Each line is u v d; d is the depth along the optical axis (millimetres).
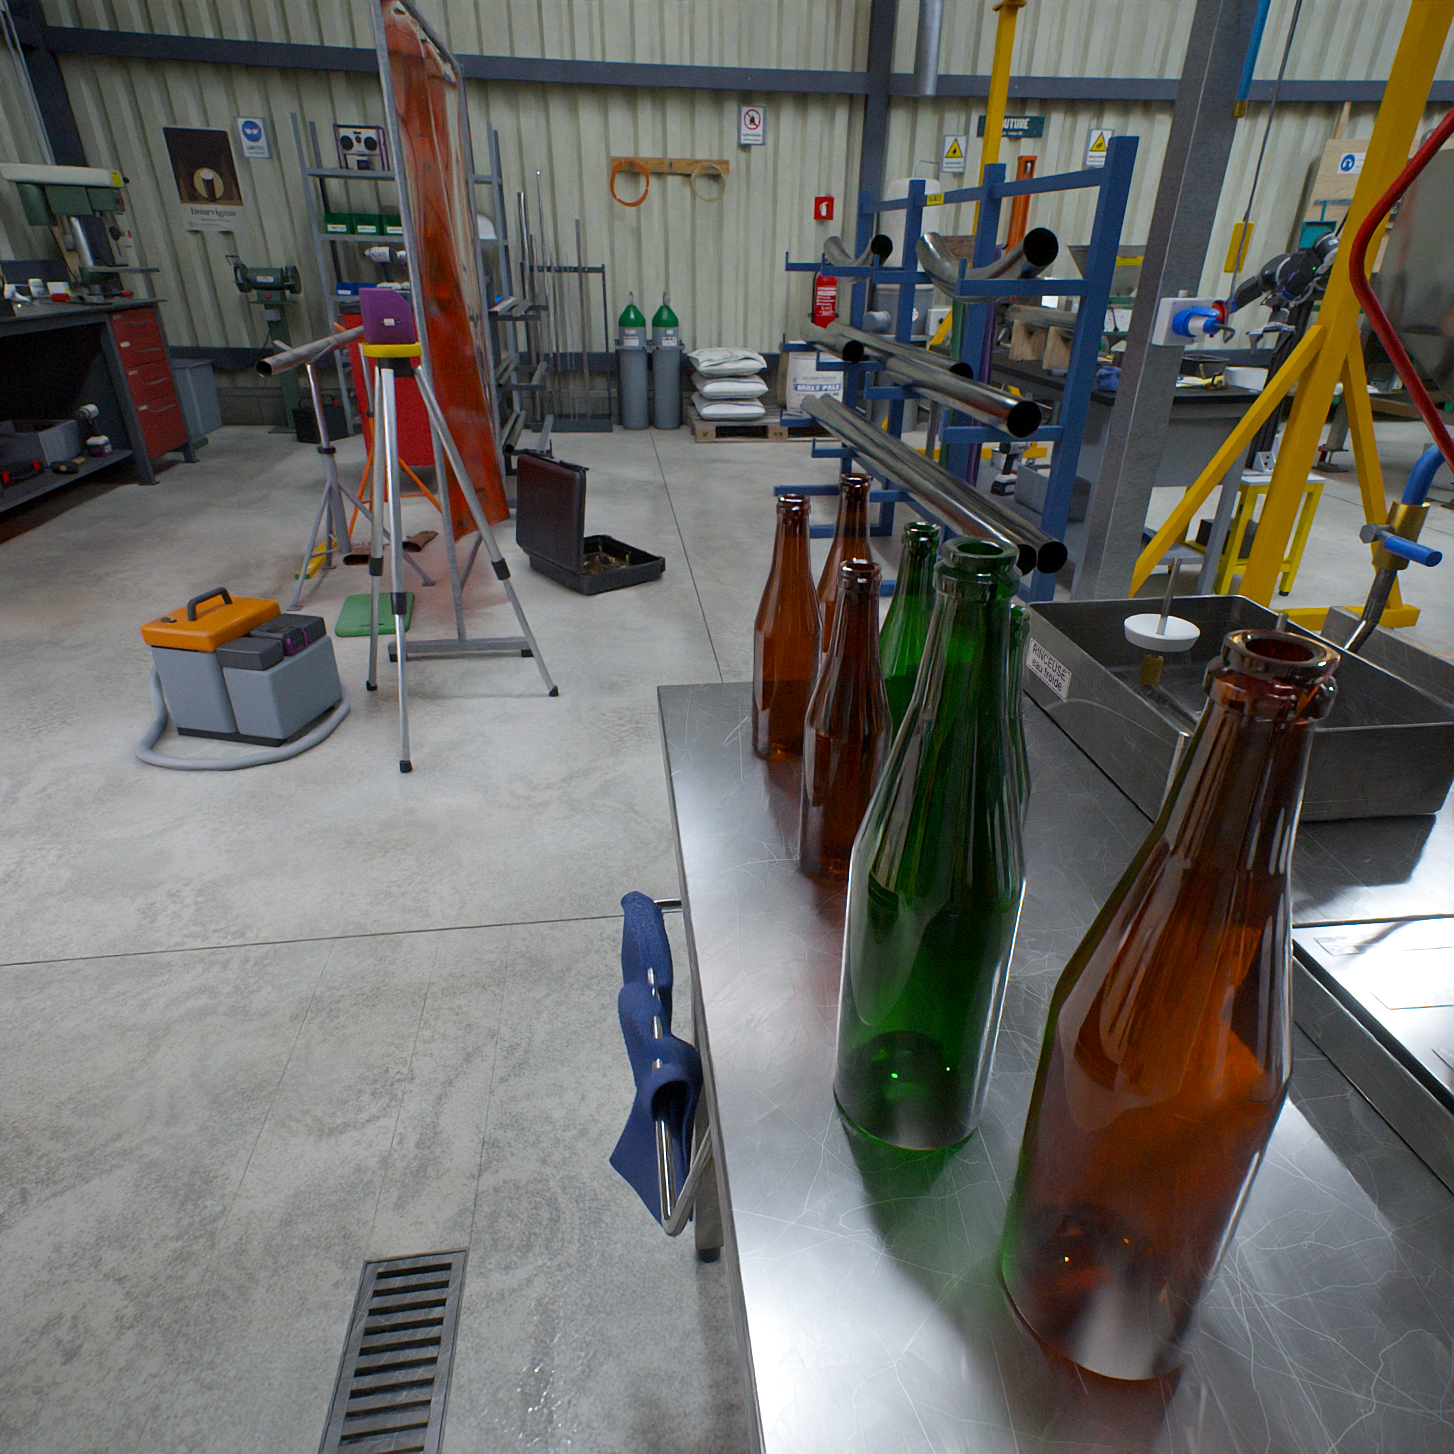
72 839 2197
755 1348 389
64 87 6152
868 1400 373
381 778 2458
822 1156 469
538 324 6837
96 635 3306
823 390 6814
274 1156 1448
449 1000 1742
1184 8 6738
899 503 5216
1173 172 2177
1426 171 5272
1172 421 3423
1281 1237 437
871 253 4022
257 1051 1632
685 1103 787
